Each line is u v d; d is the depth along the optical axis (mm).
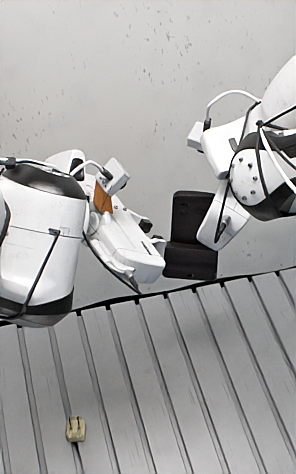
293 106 999
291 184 942
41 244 1042
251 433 1405
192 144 1207
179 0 1286
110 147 1420
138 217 1311
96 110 1372
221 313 1593
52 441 1403
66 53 1299
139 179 1469
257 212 1040
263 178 1009
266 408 1435
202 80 1382
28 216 1038
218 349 1542
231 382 1485
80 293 1594
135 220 1314
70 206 1050
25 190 1039
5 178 1076
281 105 1086
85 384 1485
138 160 1444
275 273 1837
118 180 1186
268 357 1514
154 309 1606
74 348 1544
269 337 1547
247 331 1559
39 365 1518
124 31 1297
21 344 1572
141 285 1621
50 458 1379
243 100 1420
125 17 1283
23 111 1337
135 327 1575
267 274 1662
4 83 1302
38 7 1242
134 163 1447
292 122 1091
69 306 1088
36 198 1035
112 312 1605
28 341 1560
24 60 1285
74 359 1526
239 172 1033
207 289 1638
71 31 1280
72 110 1360
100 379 1491
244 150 1030
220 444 1389
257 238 1609
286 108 1083
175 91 1379
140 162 1448
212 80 1387
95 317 1596
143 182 1474
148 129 1410
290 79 1067
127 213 1279
